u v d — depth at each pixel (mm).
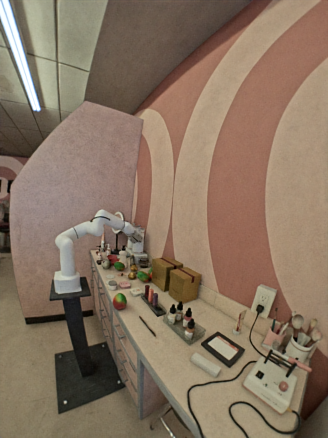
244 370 303
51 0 443
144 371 452
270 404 181
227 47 572
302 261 387
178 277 697
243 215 591
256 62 458
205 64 731
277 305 436
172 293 738
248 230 570
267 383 215
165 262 848
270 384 210
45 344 844
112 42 739
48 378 586
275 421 151
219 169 696
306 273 370
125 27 621
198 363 332
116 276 906
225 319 565
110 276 883
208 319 568
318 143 333
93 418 442
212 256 718
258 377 235
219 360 351
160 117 1196
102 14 633
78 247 1282
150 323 523
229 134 637
